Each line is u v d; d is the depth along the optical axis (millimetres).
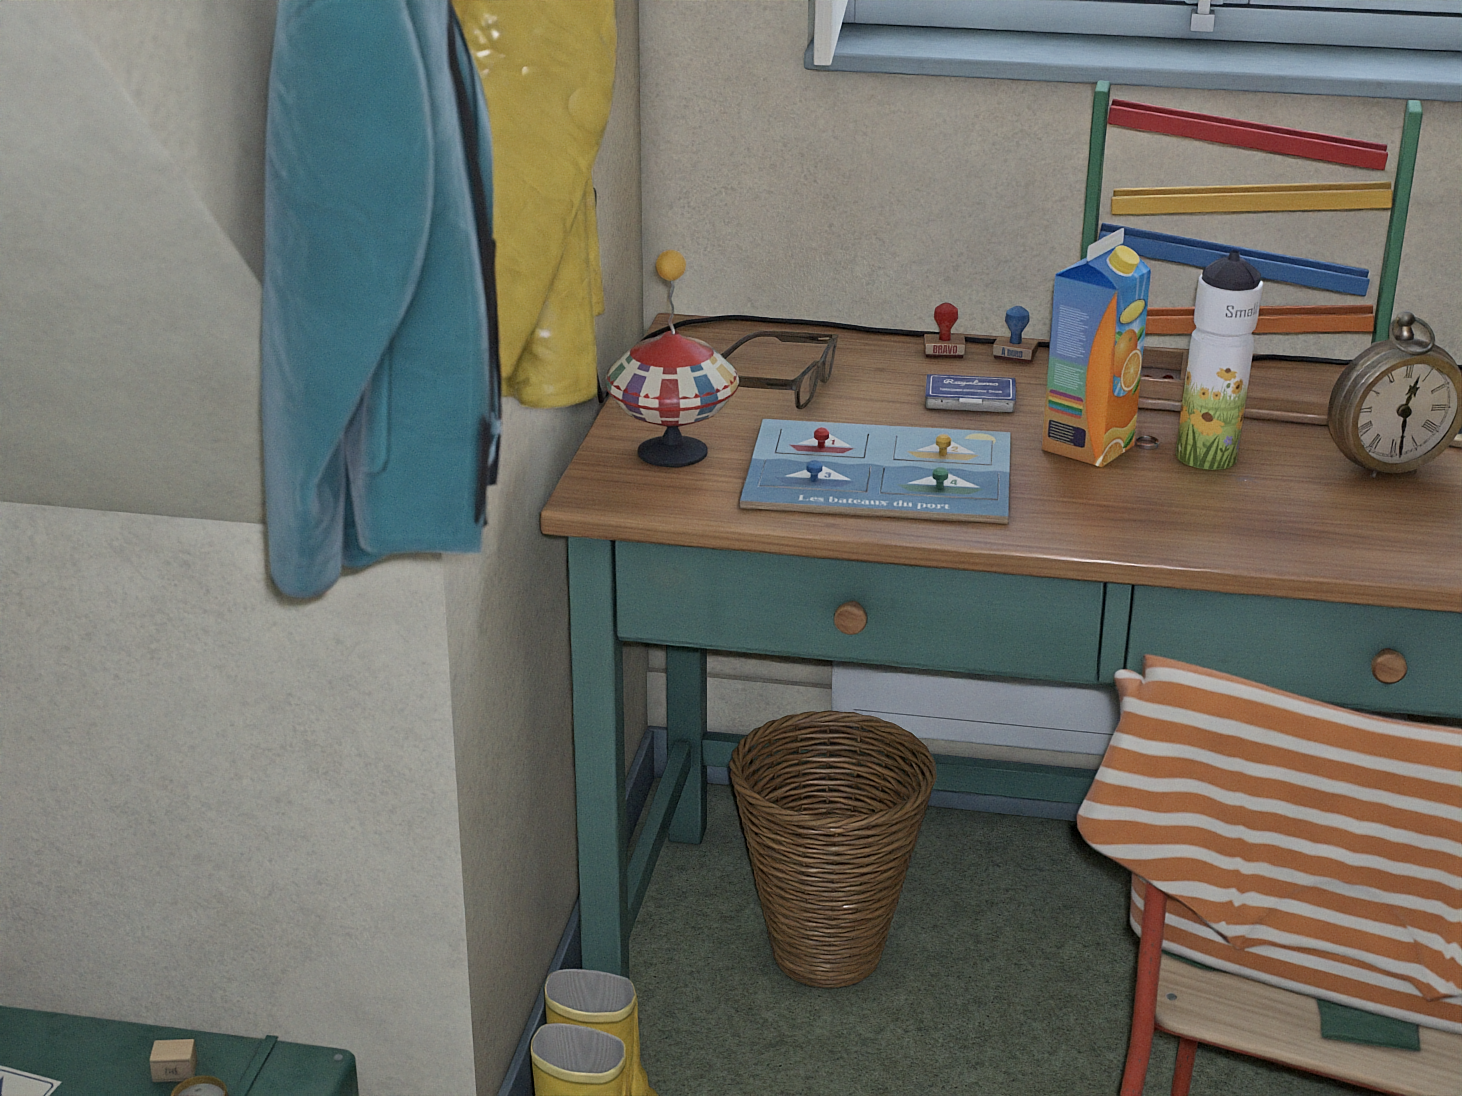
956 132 2525
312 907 2135
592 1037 2175
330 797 2069
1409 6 2476
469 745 2069
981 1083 2432
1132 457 2213
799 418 2299
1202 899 1757
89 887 2175
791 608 2125
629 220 2575
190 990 2214
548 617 2341
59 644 2045
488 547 2076
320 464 1420
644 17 2531
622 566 2138
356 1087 1985
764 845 2486
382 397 1420
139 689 2052
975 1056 2473
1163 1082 2435
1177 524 2076
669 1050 2481
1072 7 2545
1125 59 2456
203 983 2206
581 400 1799
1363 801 1662
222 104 1365
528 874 2351
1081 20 2550
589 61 1675
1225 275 2100
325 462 1422
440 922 2114
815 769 2628
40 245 1440
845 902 2490
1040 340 2502
